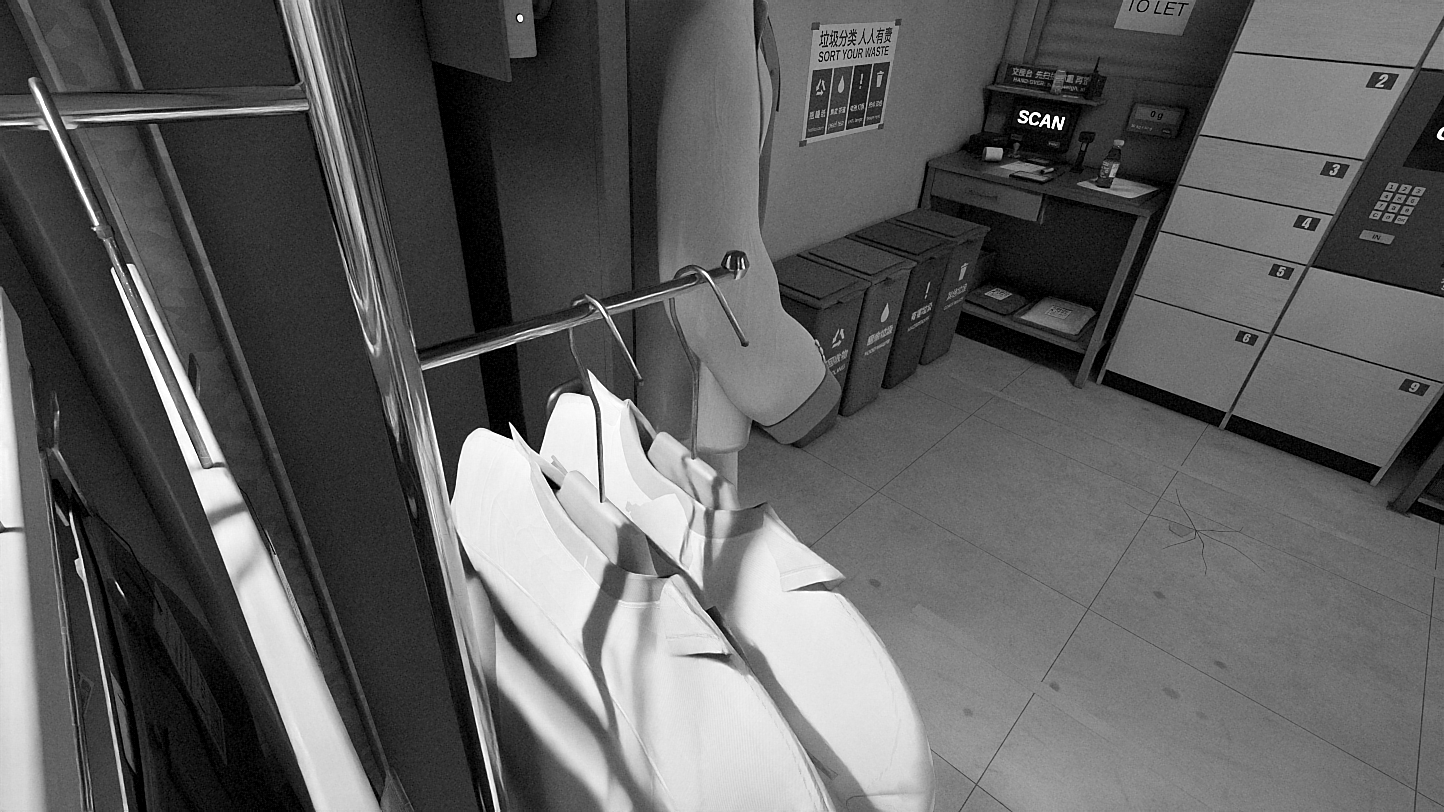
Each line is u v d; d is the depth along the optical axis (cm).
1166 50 333.6
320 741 18.7
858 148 311.9
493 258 100.2
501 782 48.2
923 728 38.2
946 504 269.5
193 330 71.9
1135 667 211.1
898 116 325.6
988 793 176.6
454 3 71.4
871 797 41.5
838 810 46.6
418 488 33.5
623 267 83.9
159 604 41.2
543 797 64.8
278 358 79.2
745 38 77.2
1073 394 345.3
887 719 39.1
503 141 87.5
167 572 141.1
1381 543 265.0
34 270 94.4
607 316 35.7
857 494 271.6
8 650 20.6
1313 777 186.0
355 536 95.7
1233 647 219.8
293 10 22.8
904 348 330.0
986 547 250.7
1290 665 215.4
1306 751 192.0
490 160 91.2
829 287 266.5
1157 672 210.1
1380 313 271.7
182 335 71.4
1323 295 281.1
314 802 17.6
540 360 101.7
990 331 400.4
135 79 57.7
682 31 76.6
